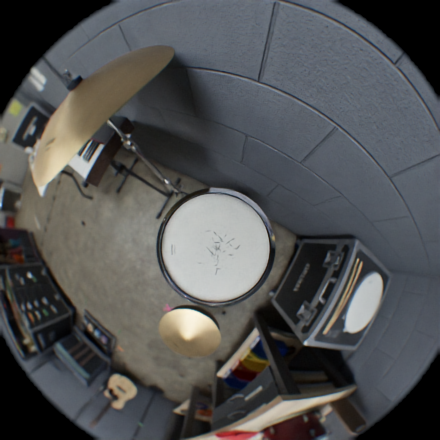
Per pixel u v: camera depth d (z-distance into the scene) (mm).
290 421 177
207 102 334
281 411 225
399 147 116
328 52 72
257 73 188
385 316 404
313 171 400
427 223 135
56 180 1239
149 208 1209
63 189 1224
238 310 1140
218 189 462
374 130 143
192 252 444
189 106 377
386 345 264
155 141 784
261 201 936
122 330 1089
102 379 681
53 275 1105
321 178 404
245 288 435
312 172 407
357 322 448
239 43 125
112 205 1209
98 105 99
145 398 802
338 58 71
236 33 102
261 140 405
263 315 1137
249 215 455
